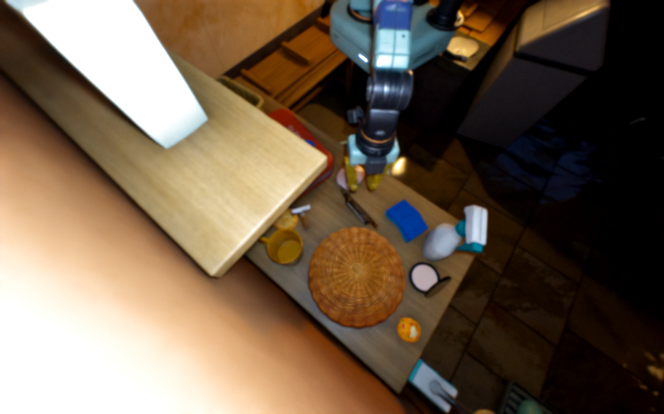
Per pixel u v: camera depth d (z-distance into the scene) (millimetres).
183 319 118
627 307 1274
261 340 175
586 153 1677
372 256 496
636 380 1143
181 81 218
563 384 1132
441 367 1150
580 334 1217
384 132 362
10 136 152
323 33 1408
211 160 246
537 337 1210
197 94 283
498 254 1378
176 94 222
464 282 1312
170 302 123
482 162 1631
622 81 1979
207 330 127
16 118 192
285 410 116
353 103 1832
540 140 1716
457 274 592
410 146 1680
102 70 171
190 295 149
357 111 443
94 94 281
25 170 128
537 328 1225
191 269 196
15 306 61
